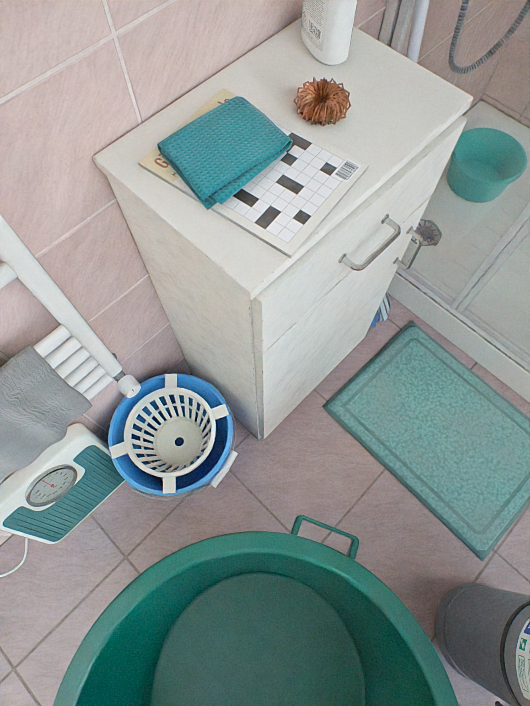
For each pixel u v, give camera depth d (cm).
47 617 110.2
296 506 120.3
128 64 54.1
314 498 121.1
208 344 88.7
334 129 60.3
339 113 58.5
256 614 109.8
